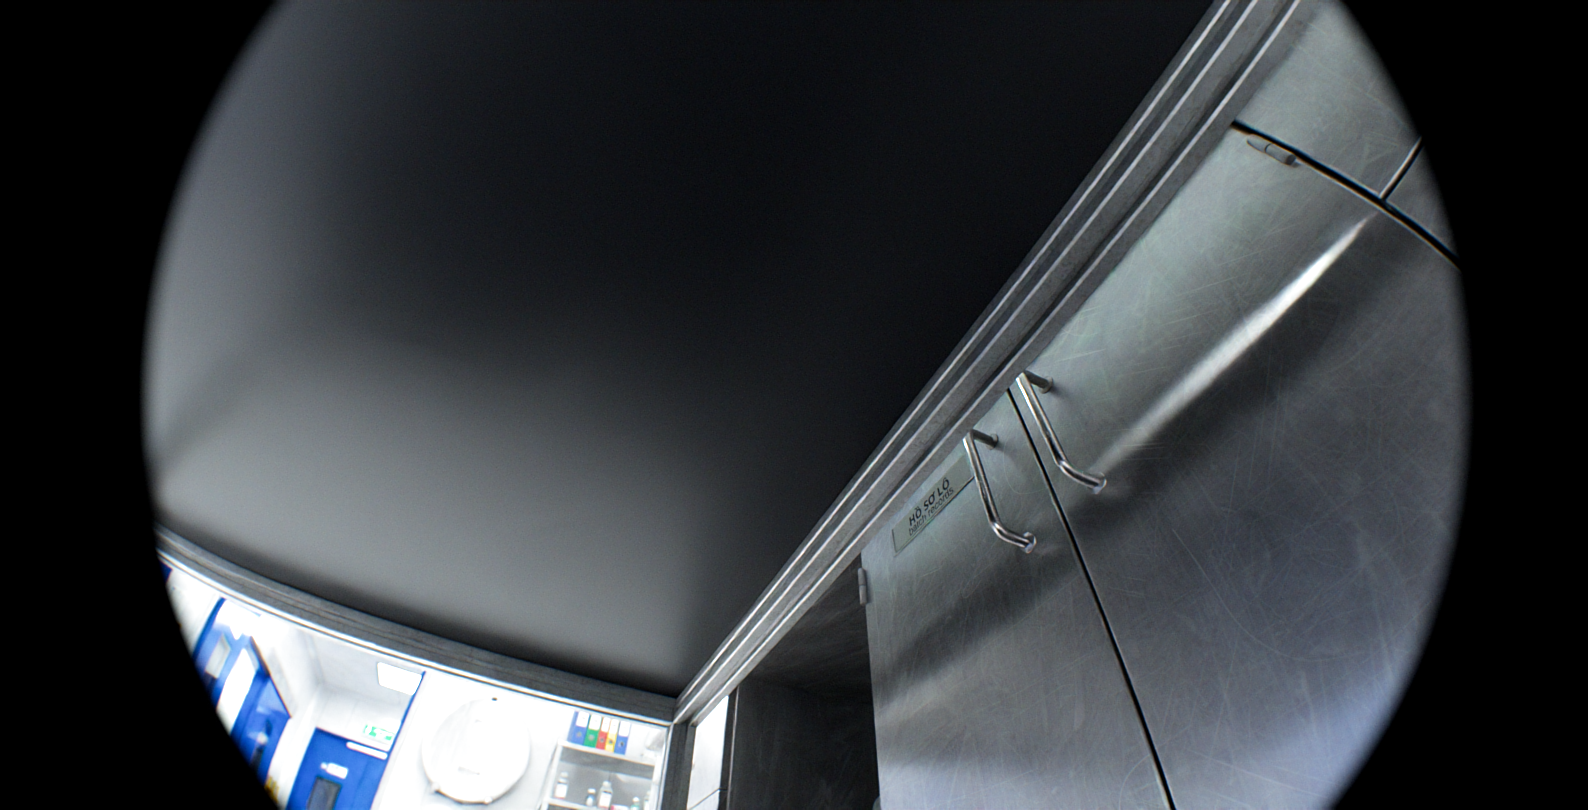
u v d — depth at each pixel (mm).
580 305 413
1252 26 263
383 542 595
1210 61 277
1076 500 460
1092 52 308
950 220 374
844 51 312
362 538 592
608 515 559
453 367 448
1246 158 408
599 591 642
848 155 348
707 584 631
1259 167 394
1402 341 267
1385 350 275
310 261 386
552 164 350
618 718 781
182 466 529
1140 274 480
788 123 337
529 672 747
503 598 656
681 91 325
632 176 356
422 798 2887
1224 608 317
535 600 657
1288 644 275
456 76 315
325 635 668
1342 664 244
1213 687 304
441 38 301
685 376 453
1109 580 402
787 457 509
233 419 484
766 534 576
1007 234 379
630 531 574
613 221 374
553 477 526
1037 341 389
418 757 3027
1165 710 325
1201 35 288
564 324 423
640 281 402
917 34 306
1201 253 425
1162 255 463
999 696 455
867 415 478
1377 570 245
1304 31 377
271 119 321
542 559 606
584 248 386
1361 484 268
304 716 5324
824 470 519
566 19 299
